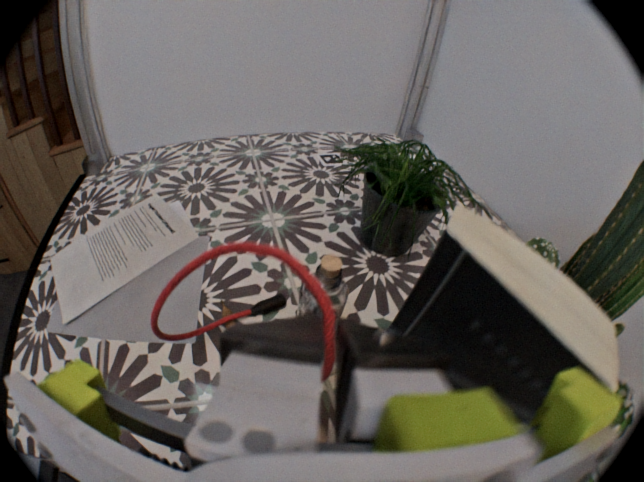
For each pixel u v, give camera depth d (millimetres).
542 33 229
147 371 188
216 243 310
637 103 124
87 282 234
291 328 76
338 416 65
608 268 101
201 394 186
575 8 141
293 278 288
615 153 191
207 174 420
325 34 430
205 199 370
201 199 369
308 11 382
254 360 56
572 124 253
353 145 571
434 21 412
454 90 479
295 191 408
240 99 486
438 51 475
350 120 609
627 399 79
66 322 187
